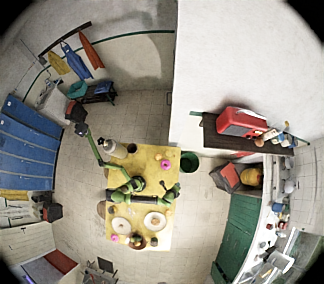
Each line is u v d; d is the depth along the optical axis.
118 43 1.120
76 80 1.790
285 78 0.171
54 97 1.513
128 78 1.919
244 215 1.069
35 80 1.110
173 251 1.437
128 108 2.159
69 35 0.696
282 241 0.444
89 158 1.944
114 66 1.588
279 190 0.707
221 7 0.078
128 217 0.995
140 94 2.234
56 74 1.428
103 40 1.014
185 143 1.174
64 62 1.154
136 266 1.347
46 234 1.230
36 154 1.326
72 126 2.167
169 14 0.670
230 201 1.587
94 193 1.772
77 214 1.661
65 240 1.456
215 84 0.356
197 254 1.378
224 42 0.179
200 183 1.738
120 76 1.855
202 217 1.585
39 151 1.408
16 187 0.725
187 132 0.876
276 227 0.619
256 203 0.916
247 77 0.268
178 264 1.336
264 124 0.360
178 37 0.202
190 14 0.124
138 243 0.856
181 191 1.726
